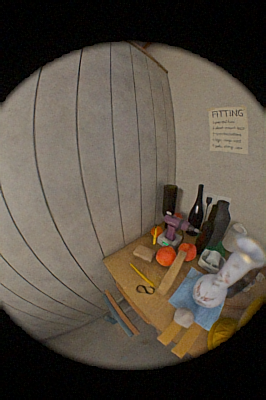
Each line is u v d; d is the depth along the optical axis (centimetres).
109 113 22.2
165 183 53.2
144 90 25.0
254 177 21.7
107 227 35.4
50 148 16.5
